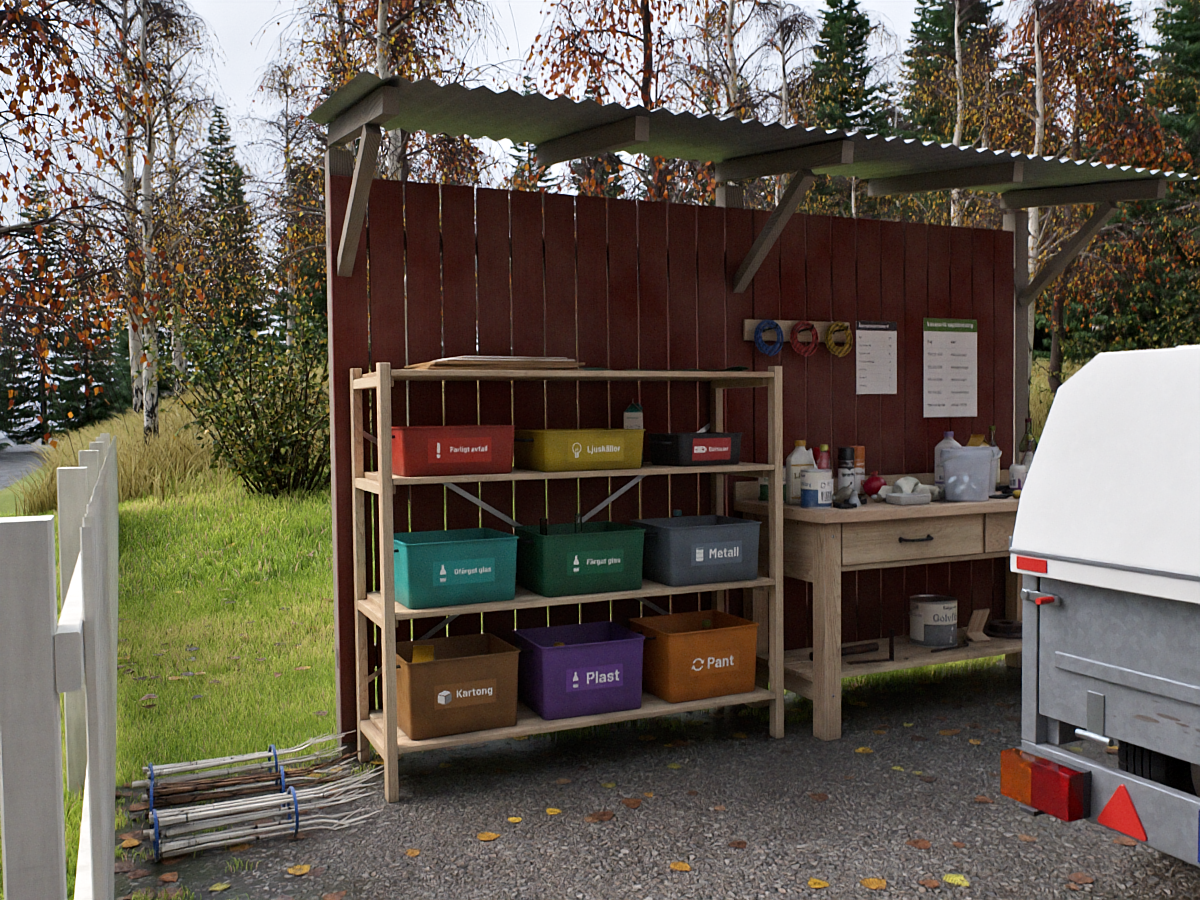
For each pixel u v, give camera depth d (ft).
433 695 10.428
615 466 11.169
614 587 11.205
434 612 10.267
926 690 13.939
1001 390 15.178
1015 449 15.416
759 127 10.863
